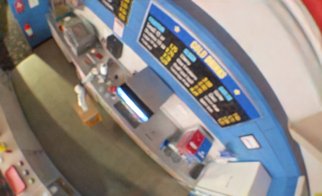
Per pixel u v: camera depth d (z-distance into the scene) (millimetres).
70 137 2259
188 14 949
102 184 2109
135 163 2537
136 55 1796
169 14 1025
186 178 1908
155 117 2170
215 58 1005
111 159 2401
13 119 1331
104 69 1979
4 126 1045
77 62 2046
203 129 1792
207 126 1700
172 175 2528
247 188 1110
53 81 2530
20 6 1351
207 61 1076
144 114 1447
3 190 891
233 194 1202
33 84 2281
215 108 1340
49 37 2780
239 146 1469
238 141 1432
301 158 940
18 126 1392
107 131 2610
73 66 2863
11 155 955
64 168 1947
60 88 2547
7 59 2070
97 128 2556
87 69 2071
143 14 1259
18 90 2044
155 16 1130
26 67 2312
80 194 1839
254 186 1111
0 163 776
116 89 1974
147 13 1165
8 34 2239
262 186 1151
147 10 1140
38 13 1940
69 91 2611
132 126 1926
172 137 2135
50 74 2552
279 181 1113
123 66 2232
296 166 854
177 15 1029
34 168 1146
